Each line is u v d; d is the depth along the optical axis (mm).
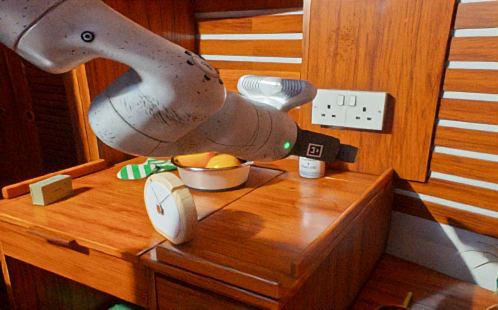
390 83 852
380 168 917
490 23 741
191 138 370
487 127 791
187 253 552
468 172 828
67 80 968
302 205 765
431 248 923
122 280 653
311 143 485
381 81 859
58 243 711
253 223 694
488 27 750
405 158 884
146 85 293
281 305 500
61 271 733
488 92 769
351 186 859
